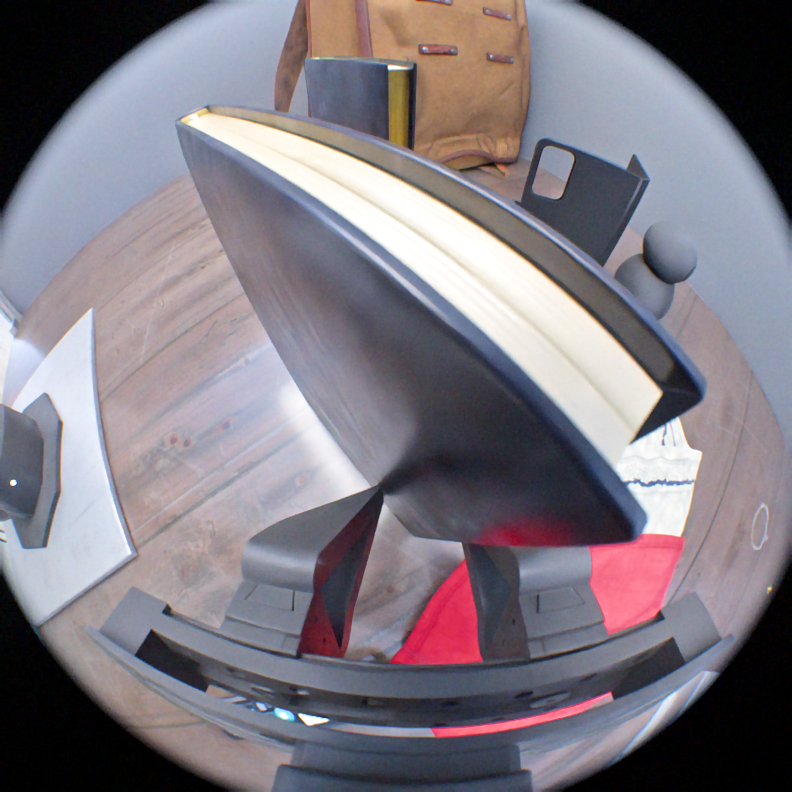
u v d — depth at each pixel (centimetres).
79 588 14.7
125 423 23.7
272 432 23.7
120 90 19.2
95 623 14.1
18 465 14.4
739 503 18.8
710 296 30.3
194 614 17.0
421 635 15.8
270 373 25.9
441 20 16.3
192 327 28.3
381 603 18.4
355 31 16.4
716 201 20.3
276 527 7.9
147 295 30.9
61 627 11.9
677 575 17.1
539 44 23.2
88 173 29.3
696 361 26.9
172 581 18.0
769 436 21.8
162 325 28.6
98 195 35.5
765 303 19.9
